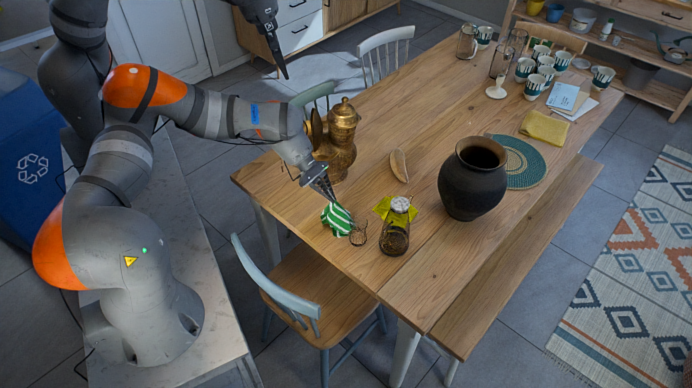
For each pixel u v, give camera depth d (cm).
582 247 229.8
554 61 197.6
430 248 137.3
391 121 181.3
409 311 122.4
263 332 185.7
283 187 154.7
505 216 146.7
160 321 101.8
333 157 143.5
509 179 157.9
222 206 246.4
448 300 124.9
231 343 112.4
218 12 310.9
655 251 228.0
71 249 80.6
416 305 123.7
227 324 115.9
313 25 327.7
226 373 158.7
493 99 192.9
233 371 159.2
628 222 241.2
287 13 302.3
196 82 328.3
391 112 185.5
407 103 190.1
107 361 105.9
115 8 258.1
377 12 387.5
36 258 82.0
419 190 154.5
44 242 82.2
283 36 310.7
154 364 107.4
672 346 192.9
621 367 186.3
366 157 166.0
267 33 110.6
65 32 115.2
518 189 154.8
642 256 225.7
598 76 192.1
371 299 157.9
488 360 188.1
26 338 192.4
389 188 155.0
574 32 317.9
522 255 171.9
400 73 206.5
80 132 141.8
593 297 209.1
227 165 269.3
